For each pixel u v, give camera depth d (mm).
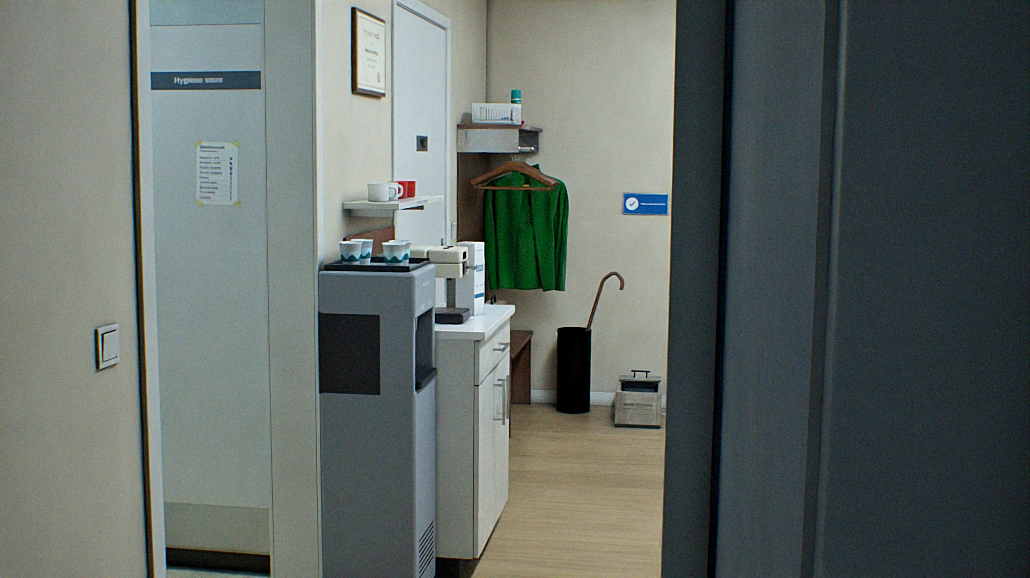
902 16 418
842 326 435
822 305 463
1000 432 430
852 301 433
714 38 1311
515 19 6449
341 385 3537
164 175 3743
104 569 2235
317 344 3535
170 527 3897
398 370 3502
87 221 2140
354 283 3489
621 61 6385
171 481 3876
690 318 1355
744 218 1003
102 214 2196
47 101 1987
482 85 6394
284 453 3598
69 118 2063
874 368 435
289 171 3481
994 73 415
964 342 429
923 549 441
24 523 1948
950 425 433
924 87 419
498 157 6562
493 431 4119
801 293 532
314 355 3542
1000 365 427
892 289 430
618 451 5607
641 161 6437
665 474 1383
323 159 3572
